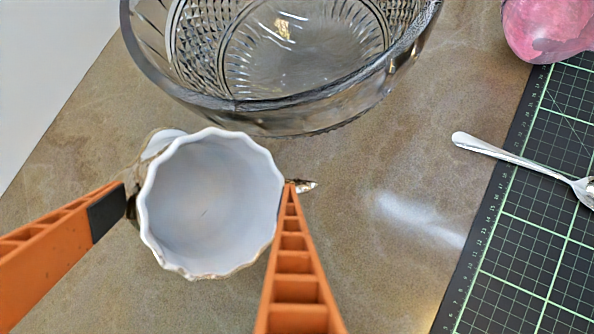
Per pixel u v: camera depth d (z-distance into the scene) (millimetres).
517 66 336
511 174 303
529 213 290
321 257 314
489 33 353
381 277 299
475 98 334
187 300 325
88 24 422
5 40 352
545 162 300
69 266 124
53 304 350
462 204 305
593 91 311
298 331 81
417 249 301
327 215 326
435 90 344
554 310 265
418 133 334
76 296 348
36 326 346
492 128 321
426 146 328
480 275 283
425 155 326
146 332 323
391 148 334
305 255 101
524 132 312
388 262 302
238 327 309
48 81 406
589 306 261
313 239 321
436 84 346
